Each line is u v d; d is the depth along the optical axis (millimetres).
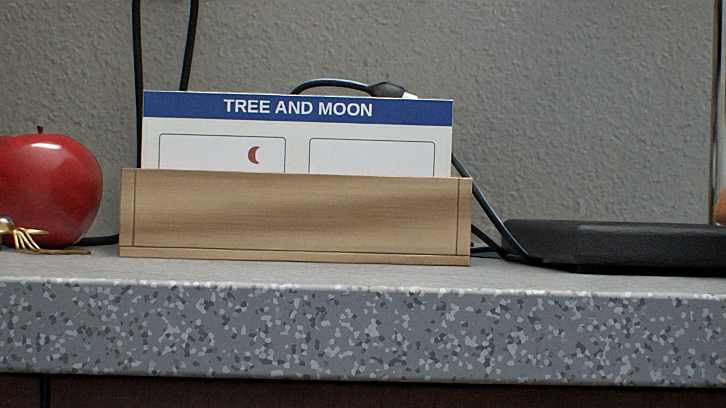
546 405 944
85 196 1320
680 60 1538
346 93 1519
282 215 1212
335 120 1224
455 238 1220
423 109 1228
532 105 1530
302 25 1516
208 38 1510
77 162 1316
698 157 1540
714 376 909
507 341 902
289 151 1223
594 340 905
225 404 932
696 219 1540
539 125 1530
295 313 894
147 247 1207
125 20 1505
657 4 1536
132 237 1205
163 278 907
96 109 1504
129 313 889
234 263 1152
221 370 892
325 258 1214
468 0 1525
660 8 1537
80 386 927
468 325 900
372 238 1216
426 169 1230
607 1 1533
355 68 1519
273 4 1514
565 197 1532
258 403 933
